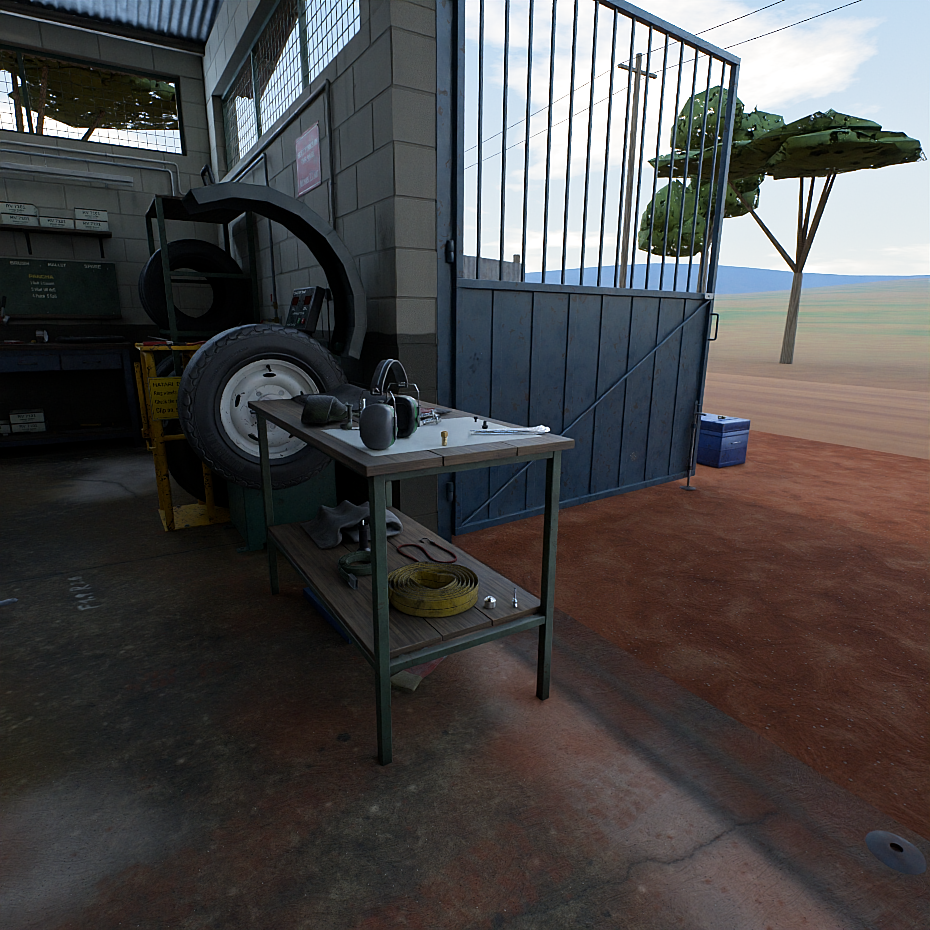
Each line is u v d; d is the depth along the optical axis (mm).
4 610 2272
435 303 2602
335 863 1226
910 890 1177
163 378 2962
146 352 2942
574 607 2345
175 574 2604
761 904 1146
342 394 2273
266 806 1368
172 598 2381
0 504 3559
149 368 2925
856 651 2046
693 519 3405
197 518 3319
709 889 1176
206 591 2444
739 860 1240
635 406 3573
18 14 4459
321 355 2605
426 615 1630
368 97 2485
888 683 1865
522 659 1971
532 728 1637
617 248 3183
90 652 1992
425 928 1096
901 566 2767
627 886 1181
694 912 1130
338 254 2487
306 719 1667
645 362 3543
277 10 3628
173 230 5429
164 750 1543
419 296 2551
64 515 3370
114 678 1849
